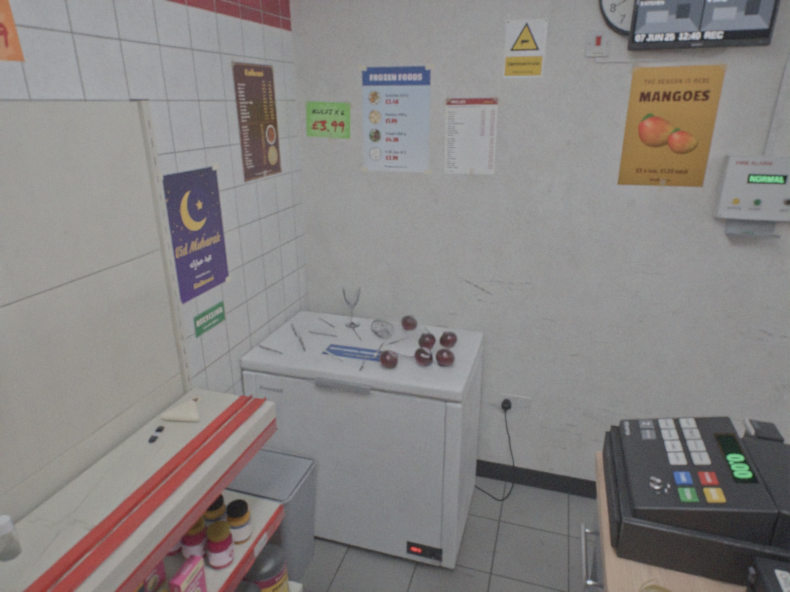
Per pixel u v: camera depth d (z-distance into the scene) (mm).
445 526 2092
